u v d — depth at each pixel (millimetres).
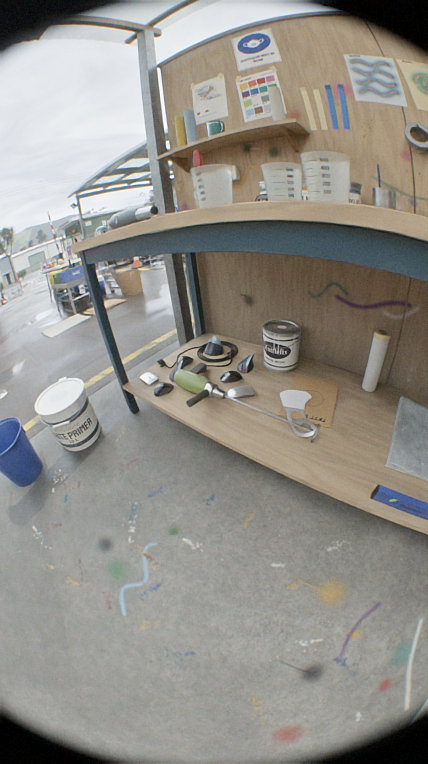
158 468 1014
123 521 812
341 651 335
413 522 477
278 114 529
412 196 508
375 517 692
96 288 917
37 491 910
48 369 1883
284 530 737
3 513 785
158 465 1027
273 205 329
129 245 631
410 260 260
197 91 619
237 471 968
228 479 941
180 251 536
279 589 567
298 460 745
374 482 622
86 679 269
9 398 1589
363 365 1043
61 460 1069
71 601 522
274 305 1197
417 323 769
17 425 979
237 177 871
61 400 1025
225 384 1108
